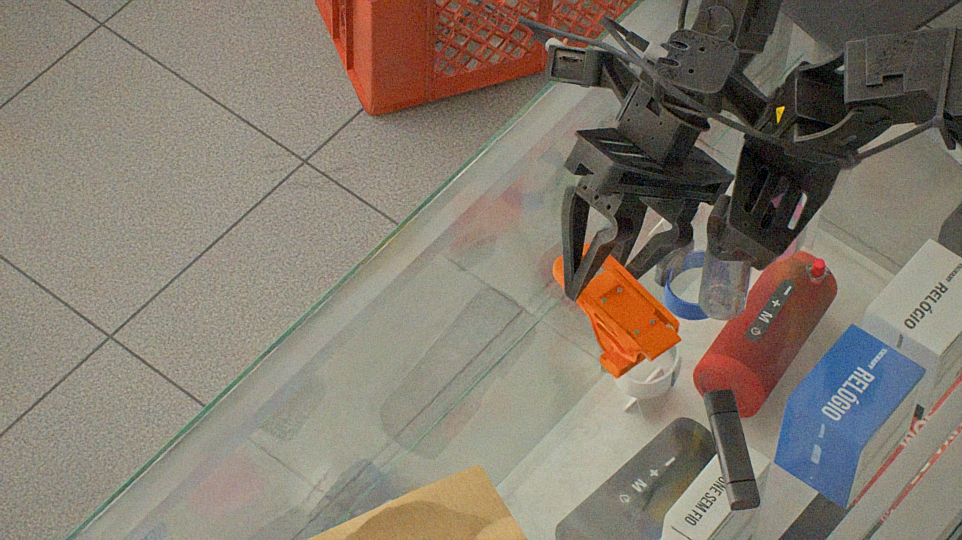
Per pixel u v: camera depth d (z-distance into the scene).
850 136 1.703
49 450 3.006
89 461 2.999
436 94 3.317
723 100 1.721
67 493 2.973
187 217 3.208
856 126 1.667
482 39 3.273
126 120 3.294
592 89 2.036
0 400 3.044
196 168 3.253
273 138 3.284
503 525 1.792
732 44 1.731
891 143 1.658
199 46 3.369
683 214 1.860
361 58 3.280
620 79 1.854
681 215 1.859
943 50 1.644
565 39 3.386
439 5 3.413
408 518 1.792
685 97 1.661
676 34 1.738
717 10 1.780
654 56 1.727
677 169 1.826
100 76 3.335
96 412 3.038
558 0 3.430
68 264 3.161
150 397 3.052
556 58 1.866
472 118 3.312
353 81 3.325
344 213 3.218
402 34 3.210
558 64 1.865
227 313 3.125
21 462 2.996
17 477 2.984
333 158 3.268
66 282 3.145
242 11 3.406
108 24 3.387
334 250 3.184
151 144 3.273
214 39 3.377
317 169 3.257
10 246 3.174
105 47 3.364
